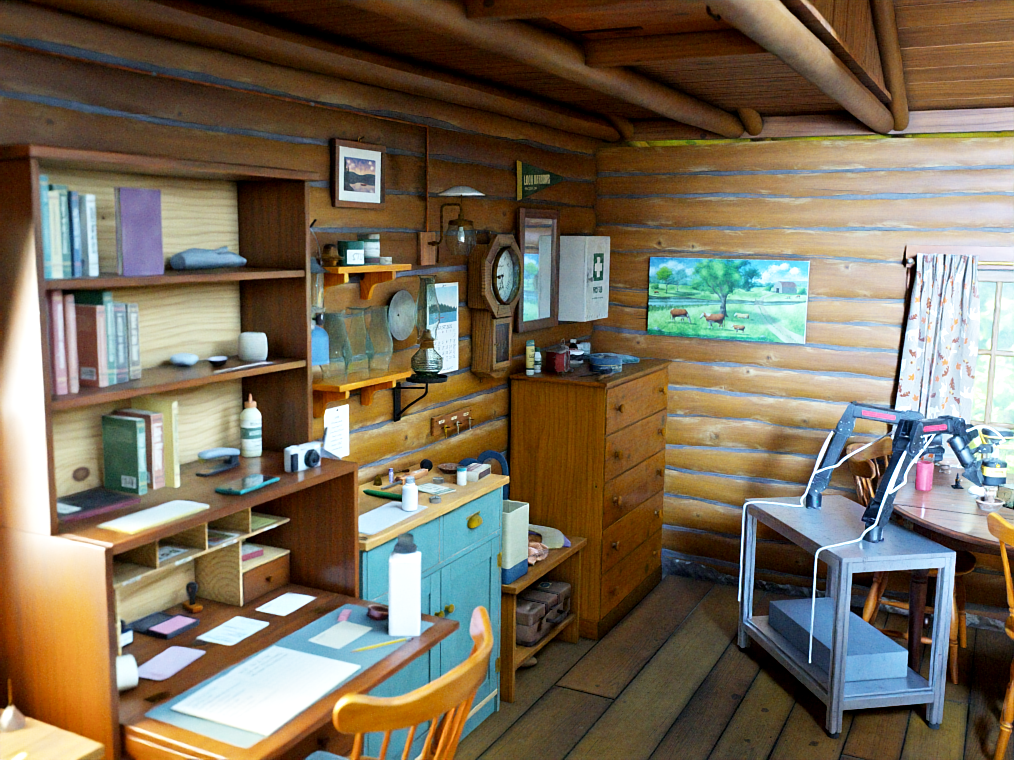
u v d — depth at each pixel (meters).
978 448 3.677
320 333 2.849
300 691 2.133
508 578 3.624
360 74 3.046
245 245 2.715
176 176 2.488
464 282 3.912
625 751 3.369
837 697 3.459
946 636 3.504
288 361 2.625
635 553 4.632
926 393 4.426
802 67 2.734
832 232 4.570
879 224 4.477
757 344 4.789
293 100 2.896
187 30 2.396
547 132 4.485
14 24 2.104
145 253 2.213
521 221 4.253
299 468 2.538
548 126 4.488
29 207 1.891
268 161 2.842
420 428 3.703
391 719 1.907
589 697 3.756
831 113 4.592
